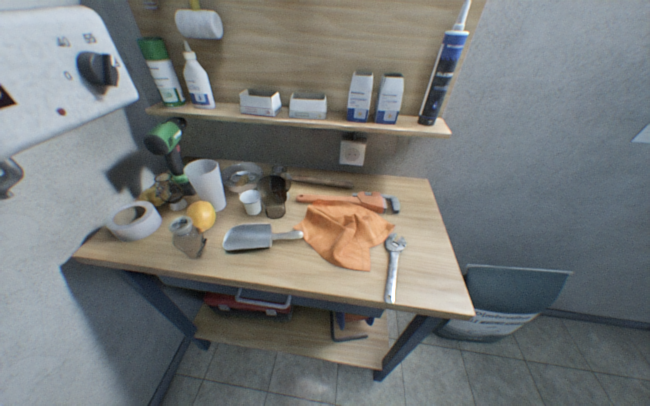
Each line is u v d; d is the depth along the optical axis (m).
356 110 0.637
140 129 0.806
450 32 0.508
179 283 0.665
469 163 0.804
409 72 0.630
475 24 0.545
